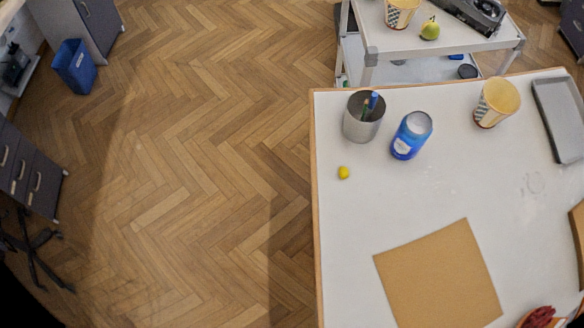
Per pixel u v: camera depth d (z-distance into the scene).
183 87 1.722
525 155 0.546
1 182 0.520
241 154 1.422
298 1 2.372
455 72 1.150
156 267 0.872
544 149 0.547
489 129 0.617
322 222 0.477
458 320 0.269
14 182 0.624
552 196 0.443
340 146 0.607
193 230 1.073
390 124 0.647
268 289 0.883
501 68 0.959
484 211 0.461
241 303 0.809
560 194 0.439
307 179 1.335
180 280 0.849
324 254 0.425
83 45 1.573
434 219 0.467
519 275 0.314
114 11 1.897
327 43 2.038
